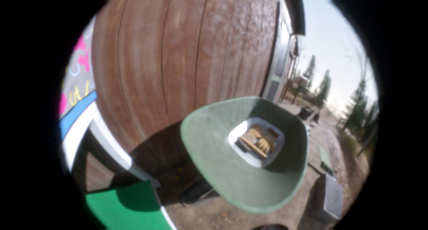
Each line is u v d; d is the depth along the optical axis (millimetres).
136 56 189
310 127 1741
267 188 189
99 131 106
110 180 205
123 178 312
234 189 168
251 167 382
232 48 459
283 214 315
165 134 473
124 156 221
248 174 288
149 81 283
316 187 410
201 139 331
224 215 387
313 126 1761
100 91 123
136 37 143
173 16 176
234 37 415
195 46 329
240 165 341
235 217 373
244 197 144
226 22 320
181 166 714
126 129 280
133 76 221
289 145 463
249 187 196
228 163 297
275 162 398
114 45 92
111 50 93
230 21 329
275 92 1577
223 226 303
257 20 403
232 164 307
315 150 984
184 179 612
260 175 300
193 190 318
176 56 305
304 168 182
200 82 463
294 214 268
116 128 234
